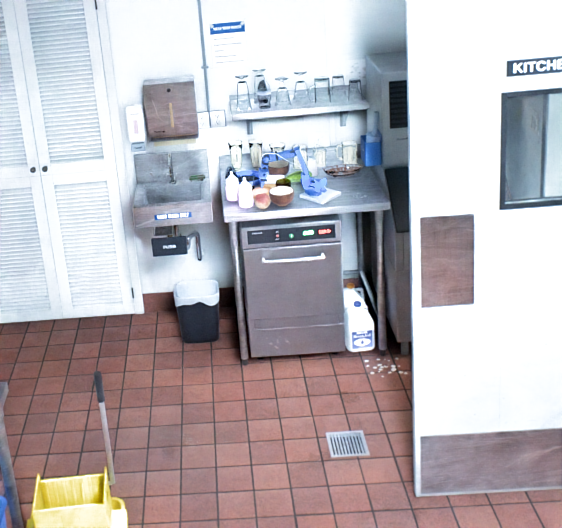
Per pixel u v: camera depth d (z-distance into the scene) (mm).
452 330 3293
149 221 4608
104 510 2921
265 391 4343
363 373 4404
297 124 4807
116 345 4897
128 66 4742
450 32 2937
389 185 4350
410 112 3031
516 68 2964
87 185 4966
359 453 3839
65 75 4774
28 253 5109
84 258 5114
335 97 4622
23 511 3714
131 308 5193
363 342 4567
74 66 4751
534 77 2974
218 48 4689
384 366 4438
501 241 3170
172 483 3782
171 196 4855
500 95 2999
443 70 2979
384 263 4615
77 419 4286
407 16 2940
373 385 4296
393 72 4261
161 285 5155
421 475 3503
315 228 4286
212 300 4730
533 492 3511
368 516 3482
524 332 3283
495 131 3040
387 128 4350
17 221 5048
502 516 3409
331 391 4286
